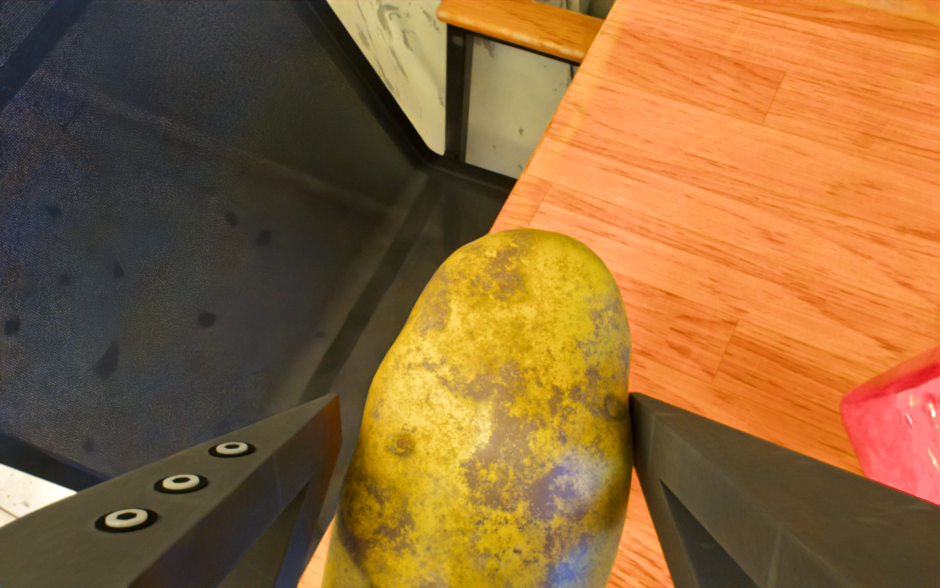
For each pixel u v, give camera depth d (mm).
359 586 126
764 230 498
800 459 105
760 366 465
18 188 596
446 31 772
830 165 509
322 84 794
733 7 568
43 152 604
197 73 688
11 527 87
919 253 477
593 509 127
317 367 867
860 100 523
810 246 489
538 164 543
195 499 94
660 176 524
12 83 576
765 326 474
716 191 514
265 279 803
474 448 124
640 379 473
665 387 468
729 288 486
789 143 519
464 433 124
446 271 137
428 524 122
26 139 593
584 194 528
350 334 876
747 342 472
